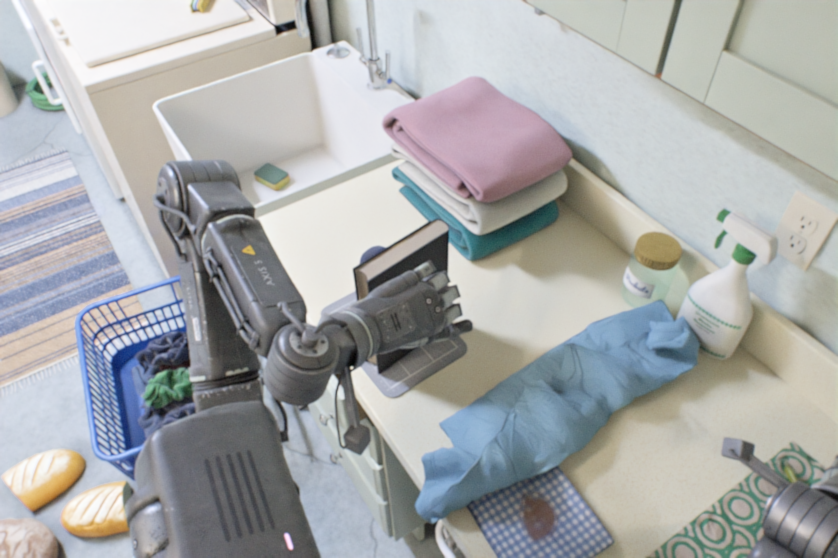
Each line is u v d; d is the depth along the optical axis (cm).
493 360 112.8
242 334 67.0
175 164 77.5
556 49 127.6
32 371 222.1
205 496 48.1
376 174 147.7
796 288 103.8
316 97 201.8
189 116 184.1
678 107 108.5
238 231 72.8
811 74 56.6
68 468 193.0
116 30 188.3
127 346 222.0
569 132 134.8
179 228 79.0
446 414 105.9
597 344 111.2
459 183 119.8
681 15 64.2
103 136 194.1
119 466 176.0
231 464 50.5
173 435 51.2
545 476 97.2
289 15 192.5
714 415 104.8
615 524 93.4
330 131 204.0
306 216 138.6
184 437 51.3
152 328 221.7
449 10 153.1
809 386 104.7
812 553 59.9
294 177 203.1
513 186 118.8
